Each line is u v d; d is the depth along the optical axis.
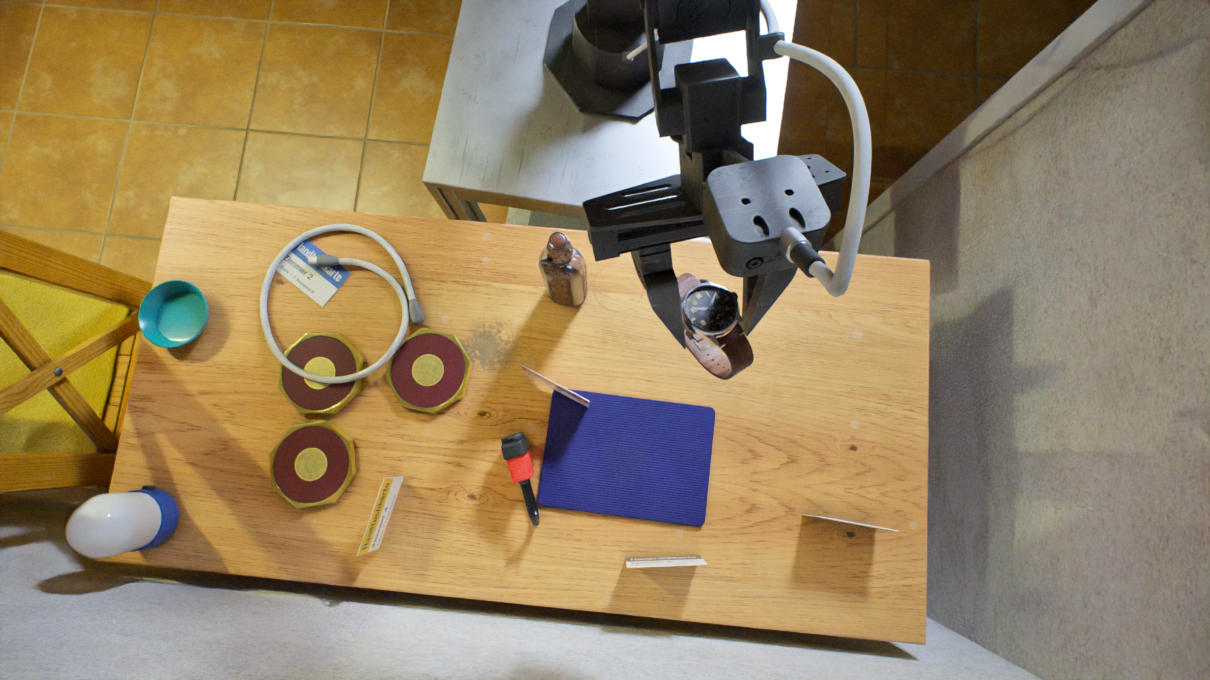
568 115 0.866
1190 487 0.524
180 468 0.731
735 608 0.698
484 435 0.732
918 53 1.626
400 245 0.770
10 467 0.732
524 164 0.856
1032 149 0.770
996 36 1.630
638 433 0.726
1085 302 0.660
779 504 0.715
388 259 0.767
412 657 0.565
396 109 1.621
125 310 0.941
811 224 0.264
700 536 0.711
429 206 1.578
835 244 1.415
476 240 0.770
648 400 0.732
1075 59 0.697
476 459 0.728
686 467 0.719
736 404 0.734
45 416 0.917
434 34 1.655
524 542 0.712
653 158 0.855
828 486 0.718
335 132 1.614
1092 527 0.624
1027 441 0.731
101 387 0.923
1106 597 0.599
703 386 0.738
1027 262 0.760
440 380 0.734
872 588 0.699
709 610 0.698
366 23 1.661
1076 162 0.692
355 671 0.522
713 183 0.280
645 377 0.740
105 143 1.617
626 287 0.758
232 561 0.714
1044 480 0.697
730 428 0.729
